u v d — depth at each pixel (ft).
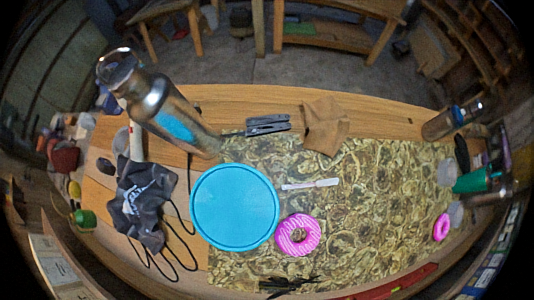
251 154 1.261
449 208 0.846
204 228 0.840
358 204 1.069
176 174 1.175
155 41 6.603
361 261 0.868
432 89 4.413
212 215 0.873
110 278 0.537
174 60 5.749
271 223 0.866
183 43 6.181
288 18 5.032
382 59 5.536
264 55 5.294
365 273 0.809
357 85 4.949
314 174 1.184
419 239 0.831
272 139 1.301
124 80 0.369
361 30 4.990
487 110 1.675
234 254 0.965
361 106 1.397
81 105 4.640
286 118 1.318
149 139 1.337
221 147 1.289
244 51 5.651
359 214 1.036
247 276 0.887
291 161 1.230
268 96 1.457
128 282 0.580
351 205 1.071
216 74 5.259
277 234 0.947
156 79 0.533
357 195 1.097
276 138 1.303
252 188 0.935
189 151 0.968
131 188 1.005
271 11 6.907
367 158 1.206
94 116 1.751
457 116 0.712
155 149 1.297
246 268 0.917
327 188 1.138
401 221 0.954
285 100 1.436
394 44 5.206
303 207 1.094
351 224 1.012
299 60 5.388
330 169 1.192
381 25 6.835
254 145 1.287
